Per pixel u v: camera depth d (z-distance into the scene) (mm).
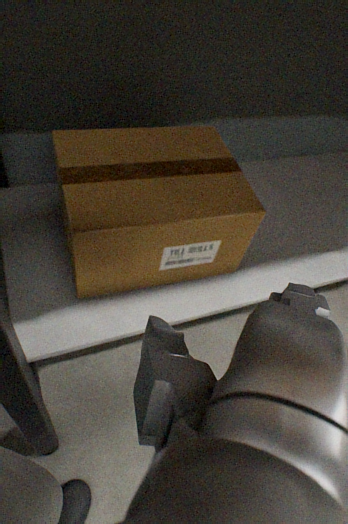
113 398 841
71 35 735
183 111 973
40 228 818
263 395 84
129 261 674
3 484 174
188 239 674
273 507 58
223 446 72
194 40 831
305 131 1204
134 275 717
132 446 787
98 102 869
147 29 777
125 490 736
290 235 942
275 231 941
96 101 865
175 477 64
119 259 659
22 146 890
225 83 950
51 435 641
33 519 174
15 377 396
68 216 593
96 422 804
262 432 83
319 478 76
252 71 950
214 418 90
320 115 1169
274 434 83
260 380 96
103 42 766
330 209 1035
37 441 638
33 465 239
